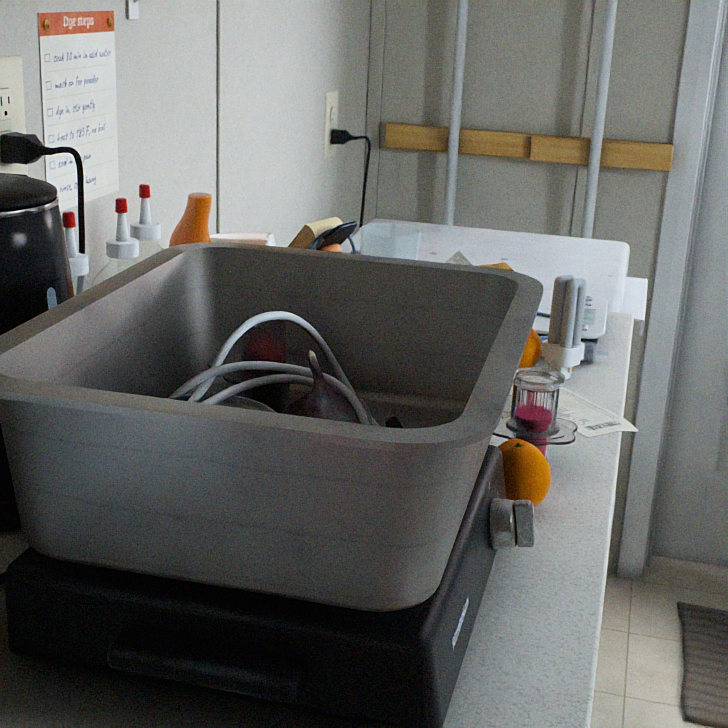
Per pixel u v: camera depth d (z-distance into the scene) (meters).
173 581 0.575
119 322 0.680
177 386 0.771
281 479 0.508
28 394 0.505
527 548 0.765
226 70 1.565
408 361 0.782
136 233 1.092
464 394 0.778
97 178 1.242
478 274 0.757
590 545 0.773
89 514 0.541
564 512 0.820
